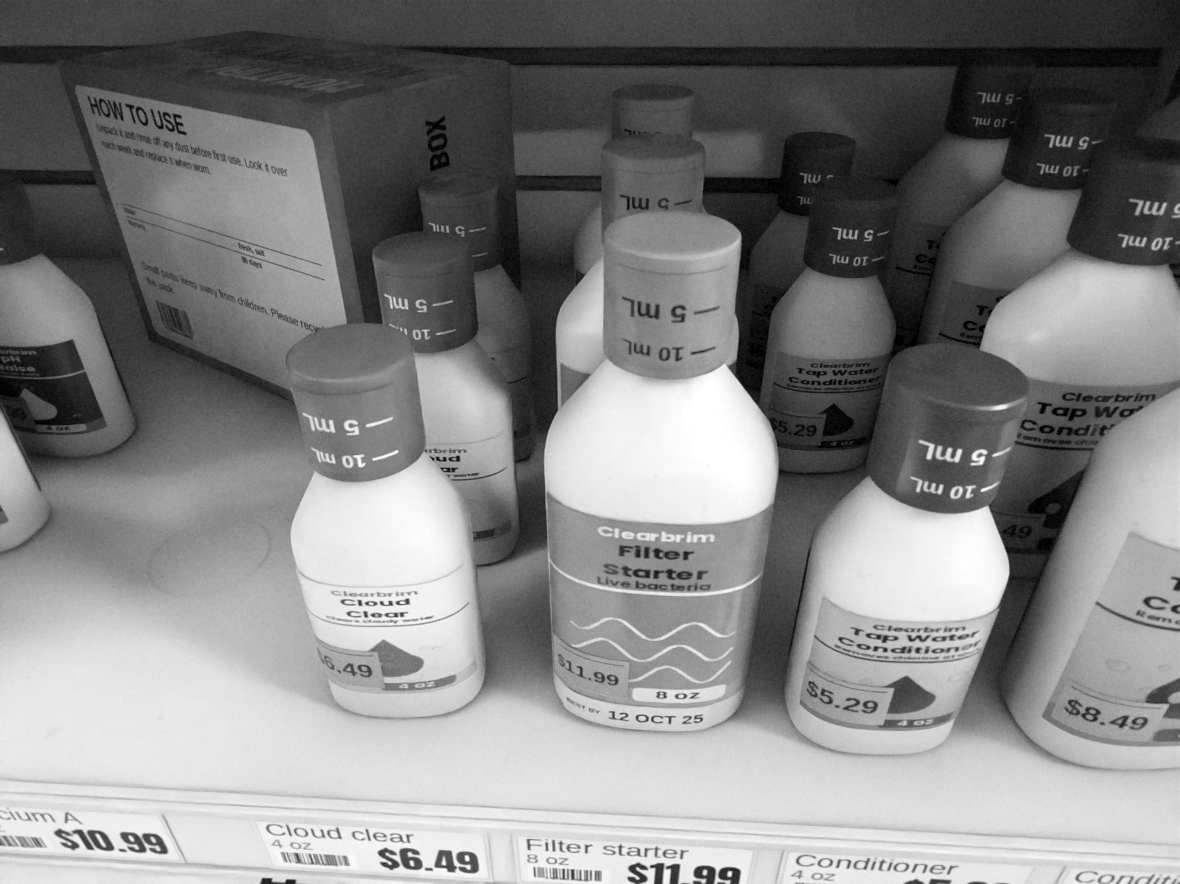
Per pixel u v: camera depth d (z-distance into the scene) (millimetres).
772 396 348
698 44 485
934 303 345
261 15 491
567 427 208
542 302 515
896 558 205
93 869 306
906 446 192
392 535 217
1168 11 460
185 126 356
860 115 501
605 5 476
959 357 198
